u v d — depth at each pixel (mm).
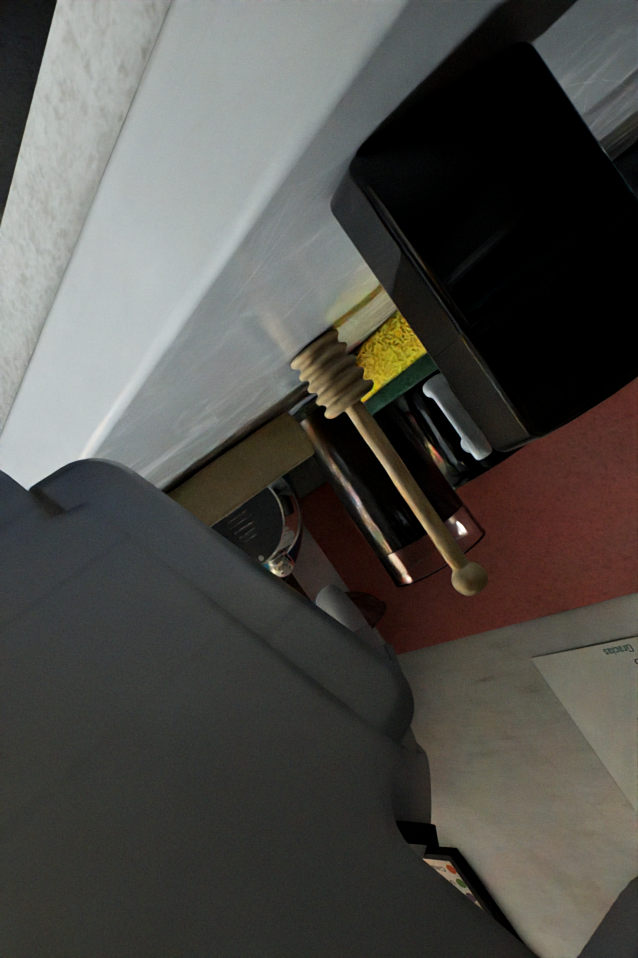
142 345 148
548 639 845
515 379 115
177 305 134
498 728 985
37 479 222
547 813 1003
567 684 856
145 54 142
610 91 199
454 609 921
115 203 132
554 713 898
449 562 266
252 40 96
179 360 161
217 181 113
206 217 118
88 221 141
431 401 546
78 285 154
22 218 201
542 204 115
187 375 179
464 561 264
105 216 136
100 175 169
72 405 182
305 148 101
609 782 892
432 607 947
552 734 919
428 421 553
